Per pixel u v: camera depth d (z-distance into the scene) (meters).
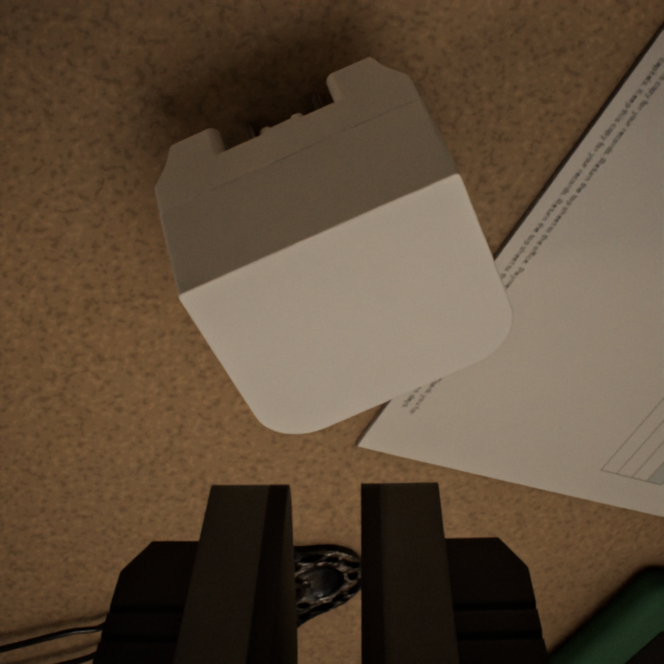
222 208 0.191
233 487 0.111
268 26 0.215
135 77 0.216
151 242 0.240
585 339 0.281
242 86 0.222
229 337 0.189
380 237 0.183
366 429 0.286
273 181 0.191
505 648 0.094
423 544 0.101
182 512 0.291
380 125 0.191
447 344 0.200
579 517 0.326
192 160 0.202
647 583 0.344
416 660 0.087
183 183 0.198
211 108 0.223
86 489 0.279
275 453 0.285
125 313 0.249
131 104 0.219
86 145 0.223
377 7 0.217
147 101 0.220
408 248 0.185
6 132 0.217
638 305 0.278
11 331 0.246
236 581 0.097
